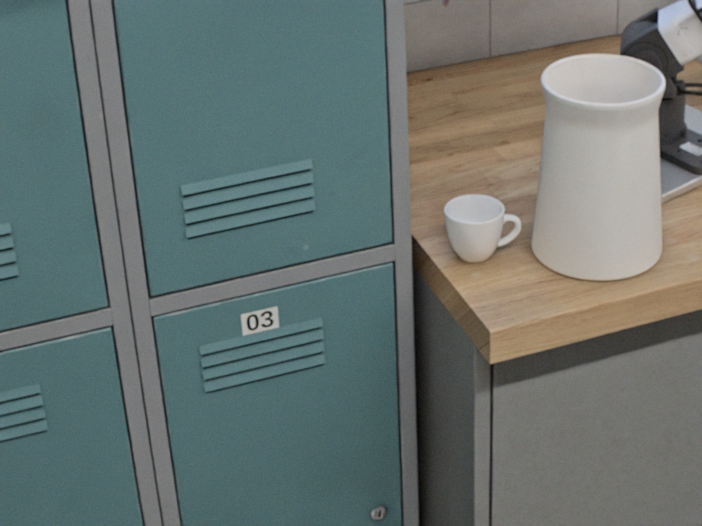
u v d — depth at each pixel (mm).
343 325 1662
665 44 1746
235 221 1552
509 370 1616
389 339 1692
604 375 1667
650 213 1583
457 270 1631
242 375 1647
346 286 1639
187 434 1661
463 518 1740
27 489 1623
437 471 1798
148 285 1558
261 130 1514
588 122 1519
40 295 1517
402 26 1512
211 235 1552
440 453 1772
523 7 2082
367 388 1715
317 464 1743
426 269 1679
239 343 1624
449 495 1773
